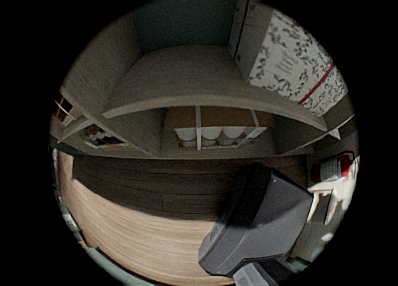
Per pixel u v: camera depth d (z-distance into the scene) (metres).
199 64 0.117
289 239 0.163
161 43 0.140
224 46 0.165
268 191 0.236
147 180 0.469
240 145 0.390
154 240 0.357
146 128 0.277
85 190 0.361
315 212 0.191
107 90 0.093
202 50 0.142
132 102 0.092
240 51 0.097
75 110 0.061
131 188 0.446
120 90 0.101
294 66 0.051
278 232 0.187
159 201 0.441
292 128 0.296
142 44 0.121
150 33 0.095
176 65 0.116
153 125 0.328
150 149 0.309
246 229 0.207
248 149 0.419
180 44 0.156
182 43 0.154
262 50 0.053
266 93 0.105
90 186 0.390
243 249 0.176
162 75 0.107
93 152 0.369
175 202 0.446
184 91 0.096
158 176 0.480
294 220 0.194
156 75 0.108
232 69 0.117
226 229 0.263
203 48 0.148
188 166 0.504
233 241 0.205
